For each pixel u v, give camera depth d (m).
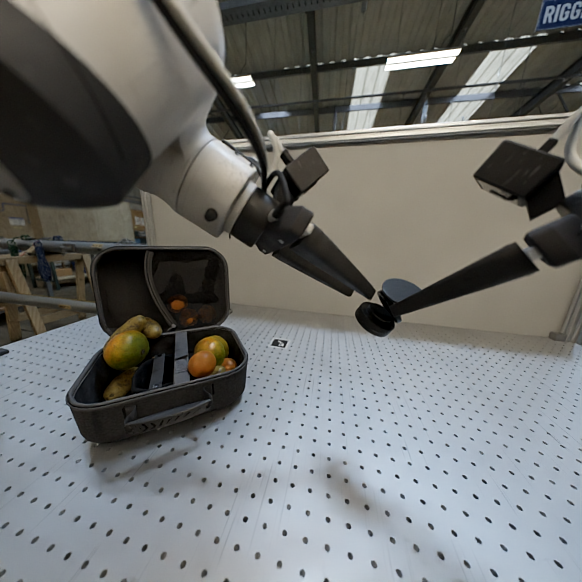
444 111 7.560
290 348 0.662
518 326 0.807
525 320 0.797
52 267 3.809
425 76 6.284
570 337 0.752
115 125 0.098
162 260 0.515
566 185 0.683
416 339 0.751
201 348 0.438
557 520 0.268
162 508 0.268
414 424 0.401
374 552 0.236
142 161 0.122
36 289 3.919
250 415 0.411
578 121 0.180
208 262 0.561
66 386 0.473
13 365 0.540
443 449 0.355
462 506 0.279
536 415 0.431
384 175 0.794
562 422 0.415
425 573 0.222
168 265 0.573
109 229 4.717
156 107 0.115
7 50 0.068
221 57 0.147
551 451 0.357
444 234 0.793
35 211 3.547
